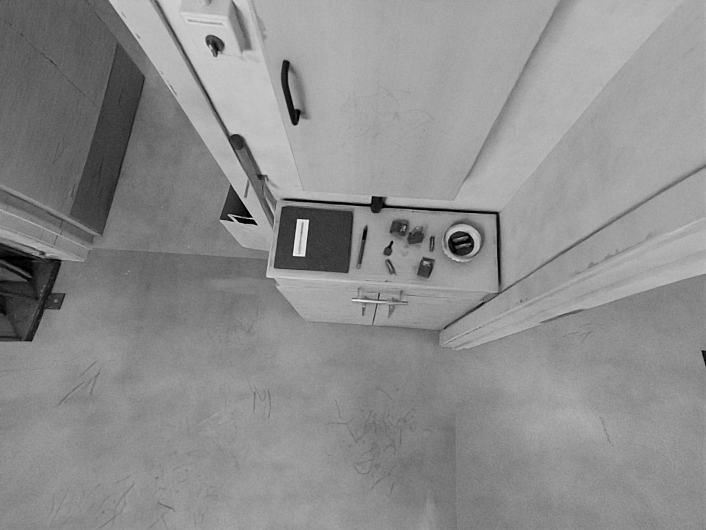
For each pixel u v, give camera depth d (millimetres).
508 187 1093
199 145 2286
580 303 855
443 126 672
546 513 1791
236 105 841
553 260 838
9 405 1891
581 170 782
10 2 1703
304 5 478
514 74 557
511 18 478
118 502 1782
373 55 540
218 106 849
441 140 709
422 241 1183
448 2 463
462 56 533
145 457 1827
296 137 729
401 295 1202
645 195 601
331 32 511
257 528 1755
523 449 1859
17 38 1699
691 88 553
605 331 2021
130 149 2270
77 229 2011
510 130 861
